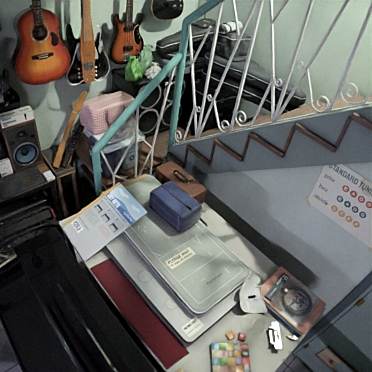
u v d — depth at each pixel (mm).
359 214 1269
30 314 1272
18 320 1246
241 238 1634
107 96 2099
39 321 1253
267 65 2310
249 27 2280
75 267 1369
